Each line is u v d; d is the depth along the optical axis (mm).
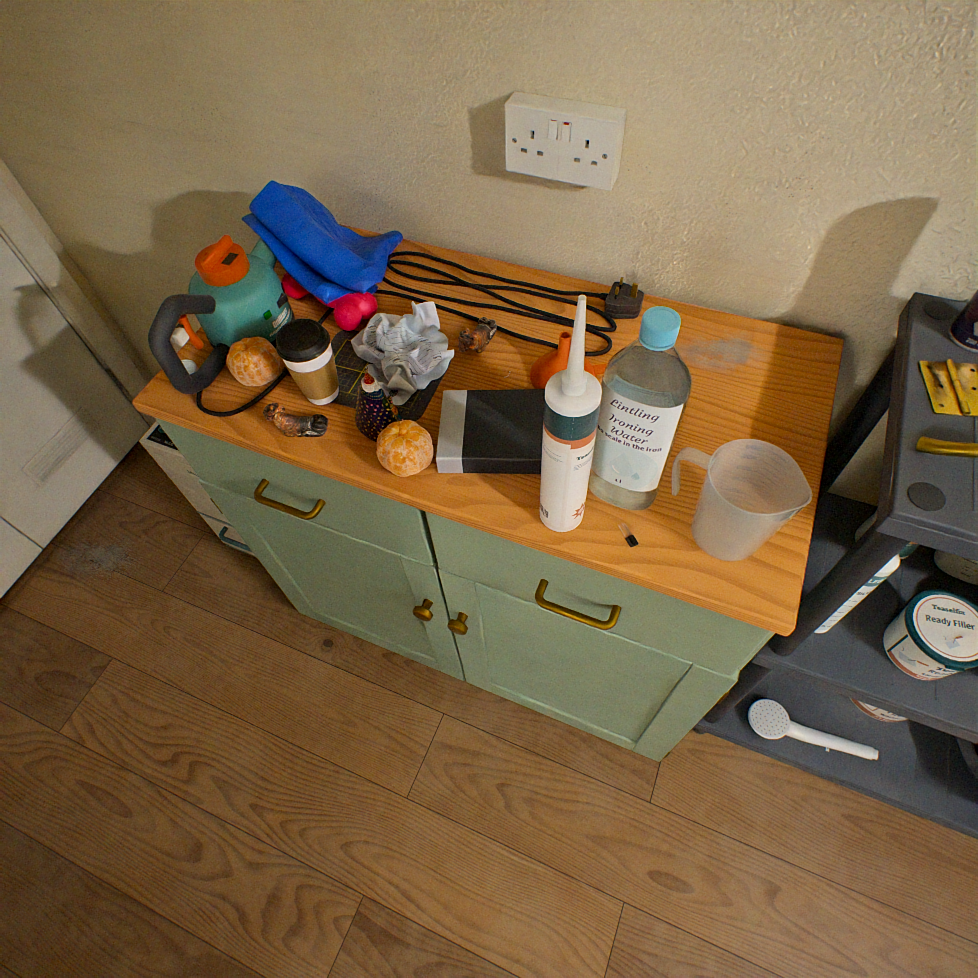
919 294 773
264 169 1077
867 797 1321
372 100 895
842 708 1324
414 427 757
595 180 822
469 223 998
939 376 699
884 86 653
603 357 878
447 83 833
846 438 944
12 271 1435
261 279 861
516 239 987
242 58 924
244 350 846
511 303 940
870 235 774
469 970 1197
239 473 947
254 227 921
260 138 1028
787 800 1325
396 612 1224
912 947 1182
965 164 678
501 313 937
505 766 1389
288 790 1385
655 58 715
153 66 998
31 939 1259
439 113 871
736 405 821
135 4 923
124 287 1563
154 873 1311
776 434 793
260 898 1278
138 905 1281
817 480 753
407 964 1207
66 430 1679
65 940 1255
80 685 1536
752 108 716
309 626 1588
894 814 1301
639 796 1343
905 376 707
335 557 1105
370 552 994
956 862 1251
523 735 1422
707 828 1305
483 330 886
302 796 1377
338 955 1220
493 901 1255
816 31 639
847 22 624
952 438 656
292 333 778
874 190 733
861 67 648
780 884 1246
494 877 1277
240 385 884
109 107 1105
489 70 798
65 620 1631
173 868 1314
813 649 964
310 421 818
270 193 900
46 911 1284
